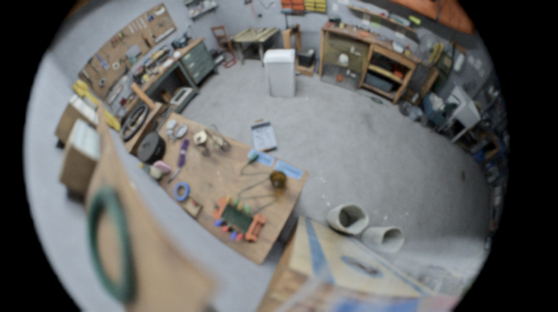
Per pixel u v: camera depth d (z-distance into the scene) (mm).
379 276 280
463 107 675
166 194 767
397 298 140
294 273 250
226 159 812
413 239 942
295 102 2016
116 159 164
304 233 654
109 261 85
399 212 1148
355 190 1387
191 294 74
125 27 925
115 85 1316
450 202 891
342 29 1348
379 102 1784
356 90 1965
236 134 1940
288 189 689
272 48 2434
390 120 1647
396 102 1758
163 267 86
